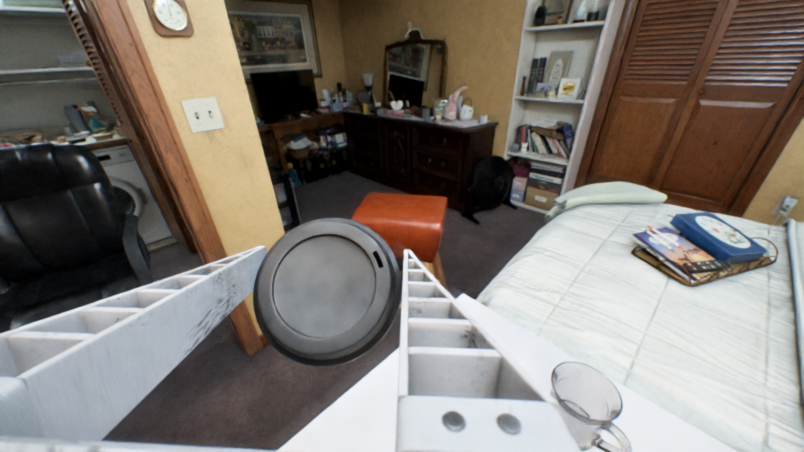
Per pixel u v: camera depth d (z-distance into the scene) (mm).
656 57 2107
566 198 1720
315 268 166
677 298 1005
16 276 1372
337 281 165
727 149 2026
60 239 1424
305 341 151
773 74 1781
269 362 1556
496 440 55
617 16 2073
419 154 3061
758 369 779
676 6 1960
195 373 1518
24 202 1346
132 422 1322
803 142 1778
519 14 2355
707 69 1955
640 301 995
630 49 2182
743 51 1827
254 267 171
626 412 477
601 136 2508
